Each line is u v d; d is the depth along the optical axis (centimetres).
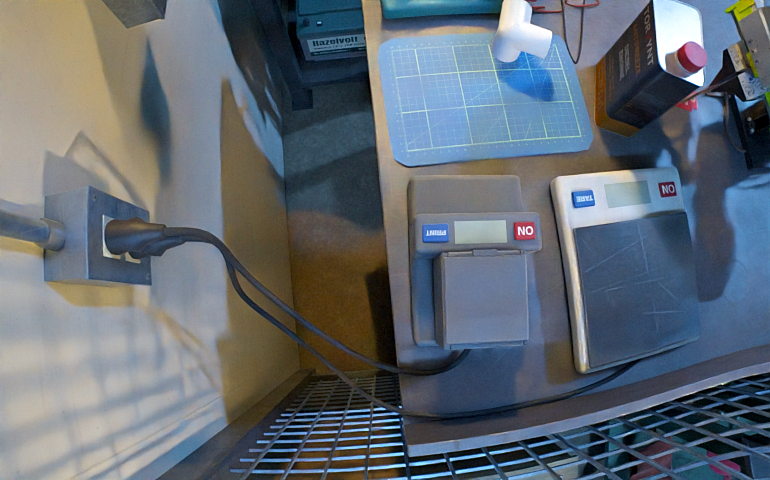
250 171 107.6
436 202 53.7
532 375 55.3
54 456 28.1
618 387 54.2
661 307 51.9
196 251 69.4
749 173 58.4
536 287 56.5
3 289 25.9
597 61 60.3
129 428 40.9
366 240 148.0
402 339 55.9
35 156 30.4
